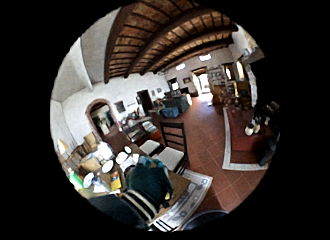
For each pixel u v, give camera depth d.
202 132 1.689
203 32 1.315
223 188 0.351
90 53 0.783
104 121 6.760
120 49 1.657
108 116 9.733
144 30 1.136
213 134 1.436
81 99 2.101
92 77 2.070
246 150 0.565
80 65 0.641
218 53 3.071
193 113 3.036
